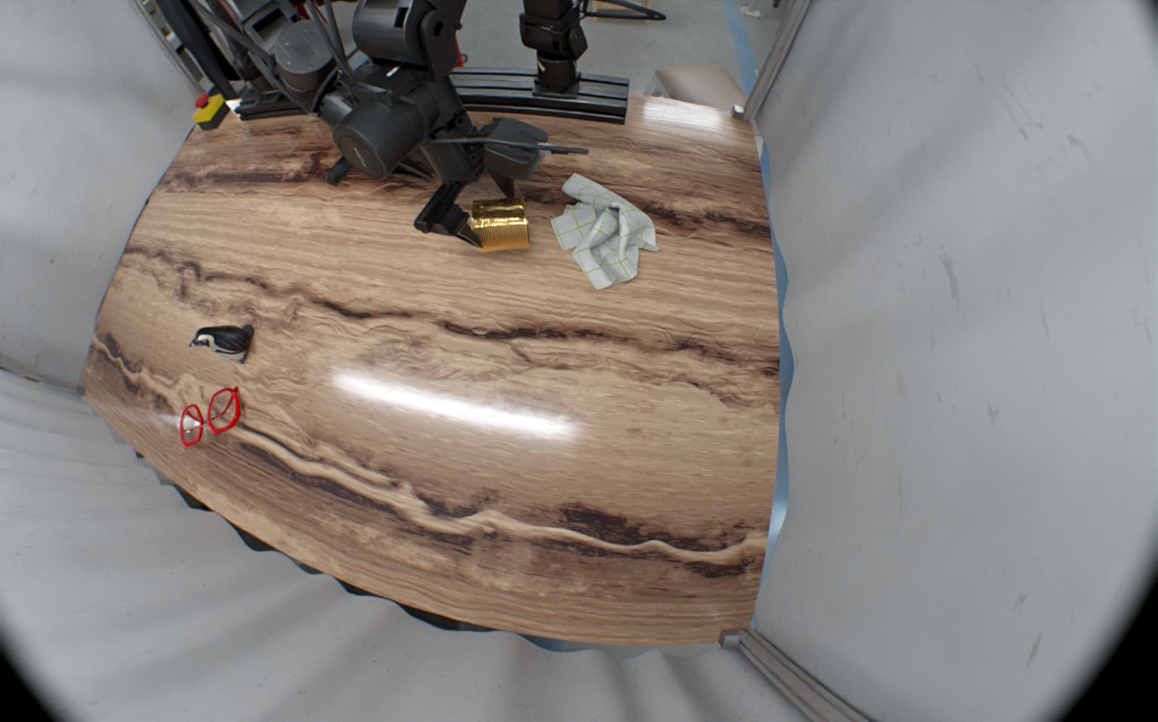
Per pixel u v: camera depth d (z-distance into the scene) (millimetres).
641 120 577
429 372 422
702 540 343
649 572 331
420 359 428
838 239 348
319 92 288
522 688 209
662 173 532
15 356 214
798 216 430
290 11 281
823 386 333
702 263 474
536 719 172
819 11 349
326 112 332
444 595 320
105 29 290
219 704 72
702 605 311
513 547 345
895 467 209
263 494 352
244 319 446
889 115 250
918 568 141
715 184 525
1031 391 101
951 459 155
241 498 347
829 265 353
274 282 469
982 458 128
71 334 369
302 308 453
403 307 453
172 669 72
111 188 450
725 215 504
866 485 237
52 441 183
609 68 1939
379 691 167
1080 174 69
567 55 465
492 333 440
